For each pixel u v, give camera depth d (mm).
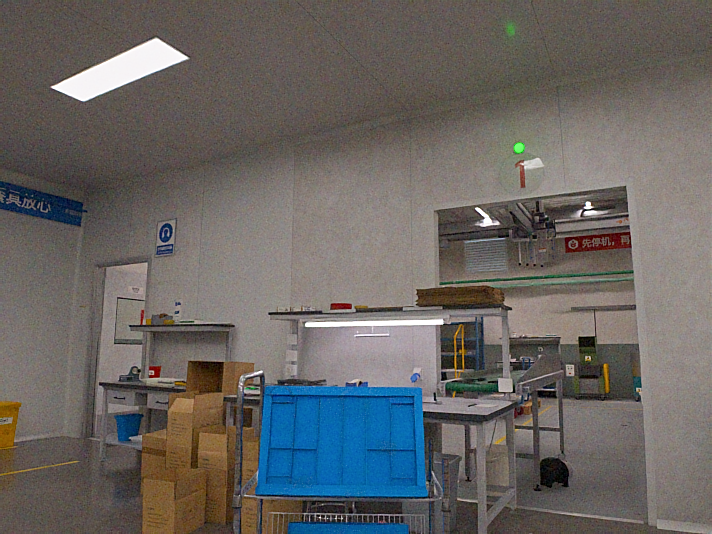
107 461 4737
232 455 3223
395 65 3573
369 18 3050
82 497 3575
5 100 4031
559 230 6746
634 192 3366
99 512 3263
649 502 3064
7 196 5667
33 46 3291
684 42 3195
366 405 1933
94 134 4739
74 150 5127
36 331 5861
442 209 4053
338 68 3618
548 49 3338
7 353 5551
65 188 6304
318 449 1884
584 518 3218
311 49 3382
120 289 6457
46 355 5943
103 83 3774
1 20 3001
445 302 3453
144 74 3657
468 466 4171
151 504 2879
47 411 5894
